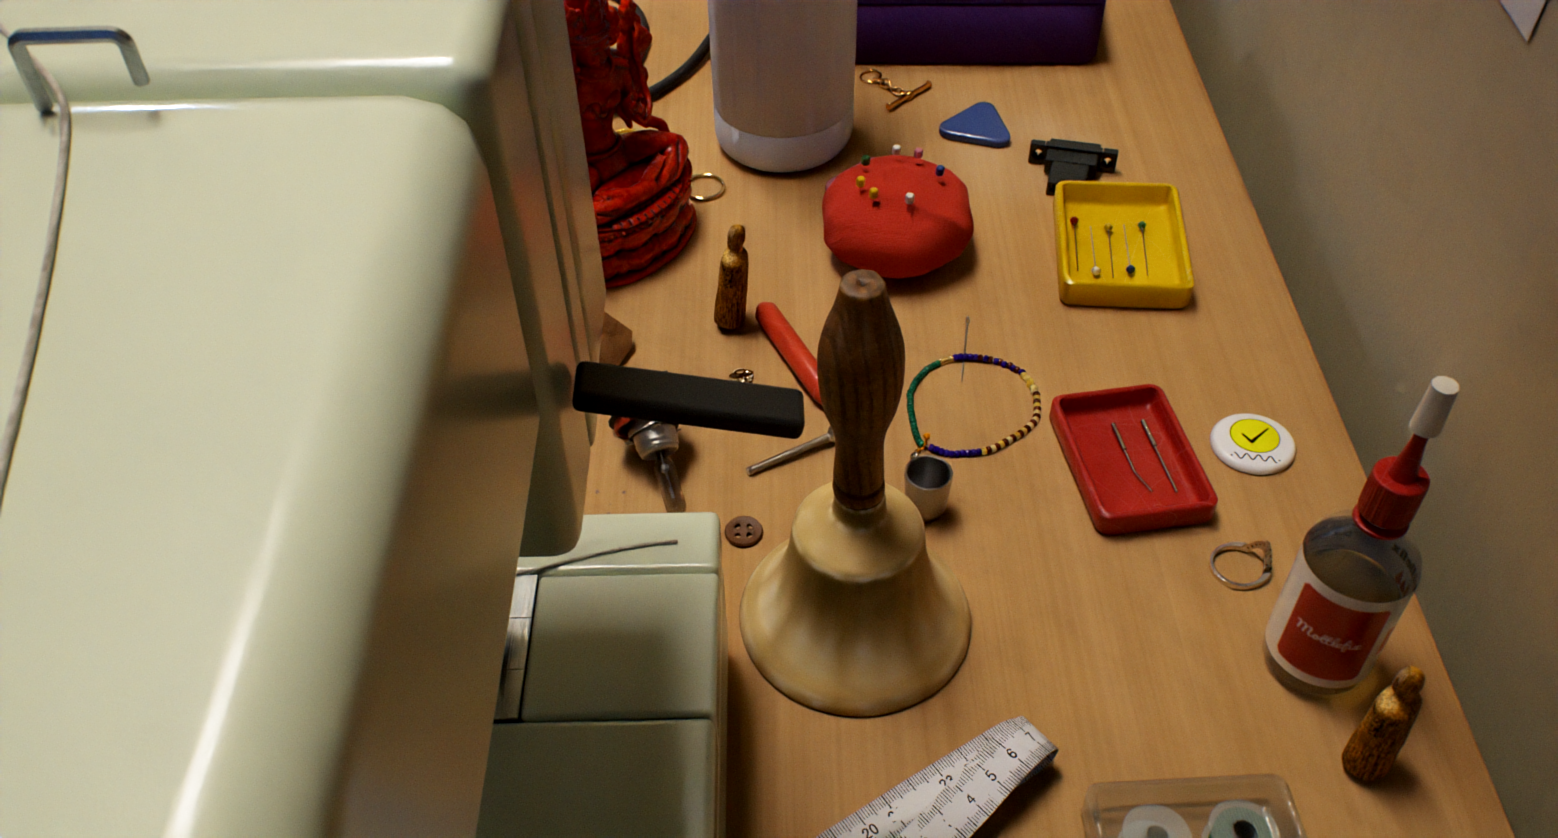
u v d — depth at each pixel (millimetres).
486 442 203
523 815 357
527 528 289
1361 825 428
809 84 632
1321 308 644
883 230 589
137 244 181
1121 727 454
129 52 196
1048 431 547
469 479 192
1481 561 503
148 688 133
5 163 195
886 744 452
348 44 214
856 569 435
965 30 717
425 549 168
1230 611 485
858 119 703
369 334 169
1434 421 378
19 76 212
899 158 620
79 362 165
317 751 134
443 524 177
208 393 161
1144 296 589
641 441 521
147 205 187
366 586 149
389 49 213
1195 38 827
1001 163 672
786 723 458
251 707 132
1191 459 519
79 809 124
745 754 451
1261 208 720
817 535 442
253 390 161
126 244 181
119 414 159
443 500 177
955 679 468
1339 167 621
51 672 135
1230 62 765
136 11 223
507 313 221
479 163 207
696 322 599
